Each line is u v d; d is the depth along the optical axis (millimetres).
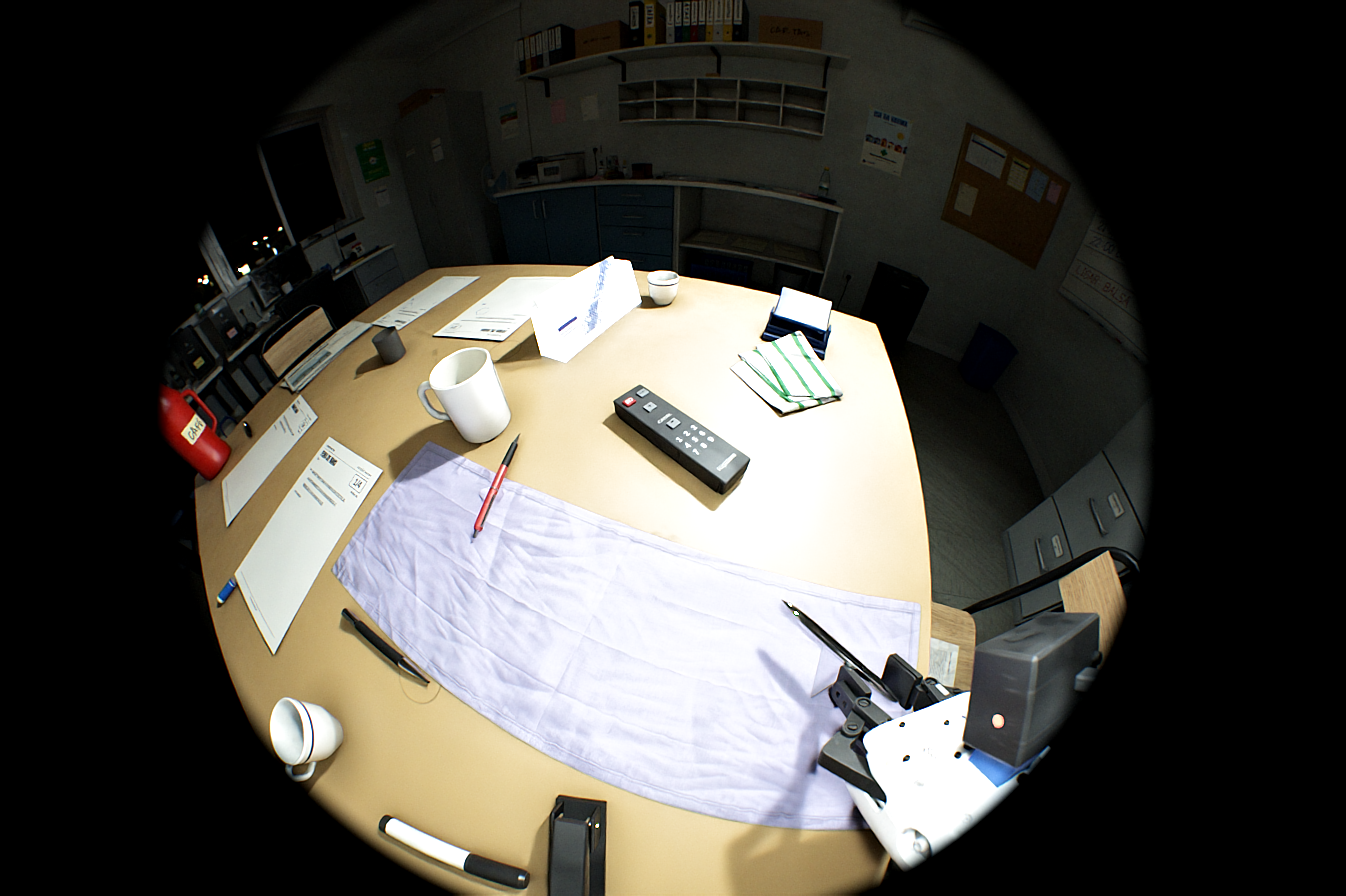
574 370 465
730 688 202
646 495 327
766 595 255
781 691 197
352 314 2010
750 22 873
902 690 145
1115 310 523
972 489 1147
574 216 1837
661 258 1896
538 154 1992
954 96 709
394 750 134
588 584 262
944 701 102
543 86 1496
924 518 293
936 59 592
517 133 1854
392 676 181
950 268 1532
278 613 180
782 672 208
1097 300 641
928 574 249
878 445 369
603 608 249
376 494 313
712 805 135
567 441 374
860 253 1816
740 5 703
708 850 108
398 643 203
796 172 1594
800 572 268
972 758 53
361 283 1672
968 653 377
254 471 315
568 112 1661
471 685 192
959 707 91
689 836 118
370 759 120
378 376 484
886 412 412
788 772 148
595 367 469
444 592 246
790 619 238
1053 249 931
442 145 1647
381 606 224
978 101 639
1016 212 965
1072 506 557
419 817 97
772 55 980
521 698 191
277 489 298
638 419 363
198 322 696
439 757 142
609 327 548
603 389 436
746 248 1776
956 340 1857
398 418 404
